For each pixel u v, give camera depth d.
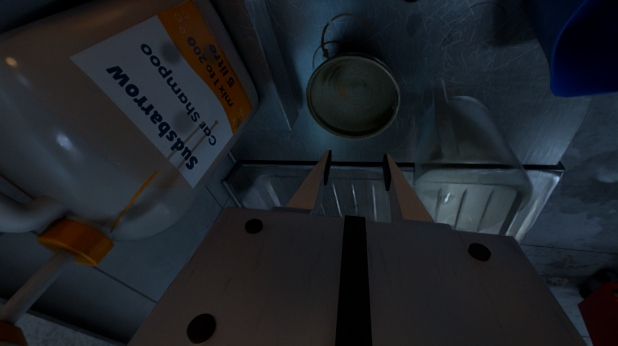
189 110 0.268
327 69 0.343
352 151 0.498
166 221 0.251
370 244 0.085
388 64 0.366
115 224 0.228
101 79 0.198
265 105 0.406
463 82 0.360
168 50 0.250
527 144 0.403
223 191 0.576
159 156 0.236
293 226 0.092
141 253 0.401
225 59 0.321
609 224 1.636
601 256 1.856
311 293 0.070
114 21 0.214
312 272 0.076
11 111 0.167
